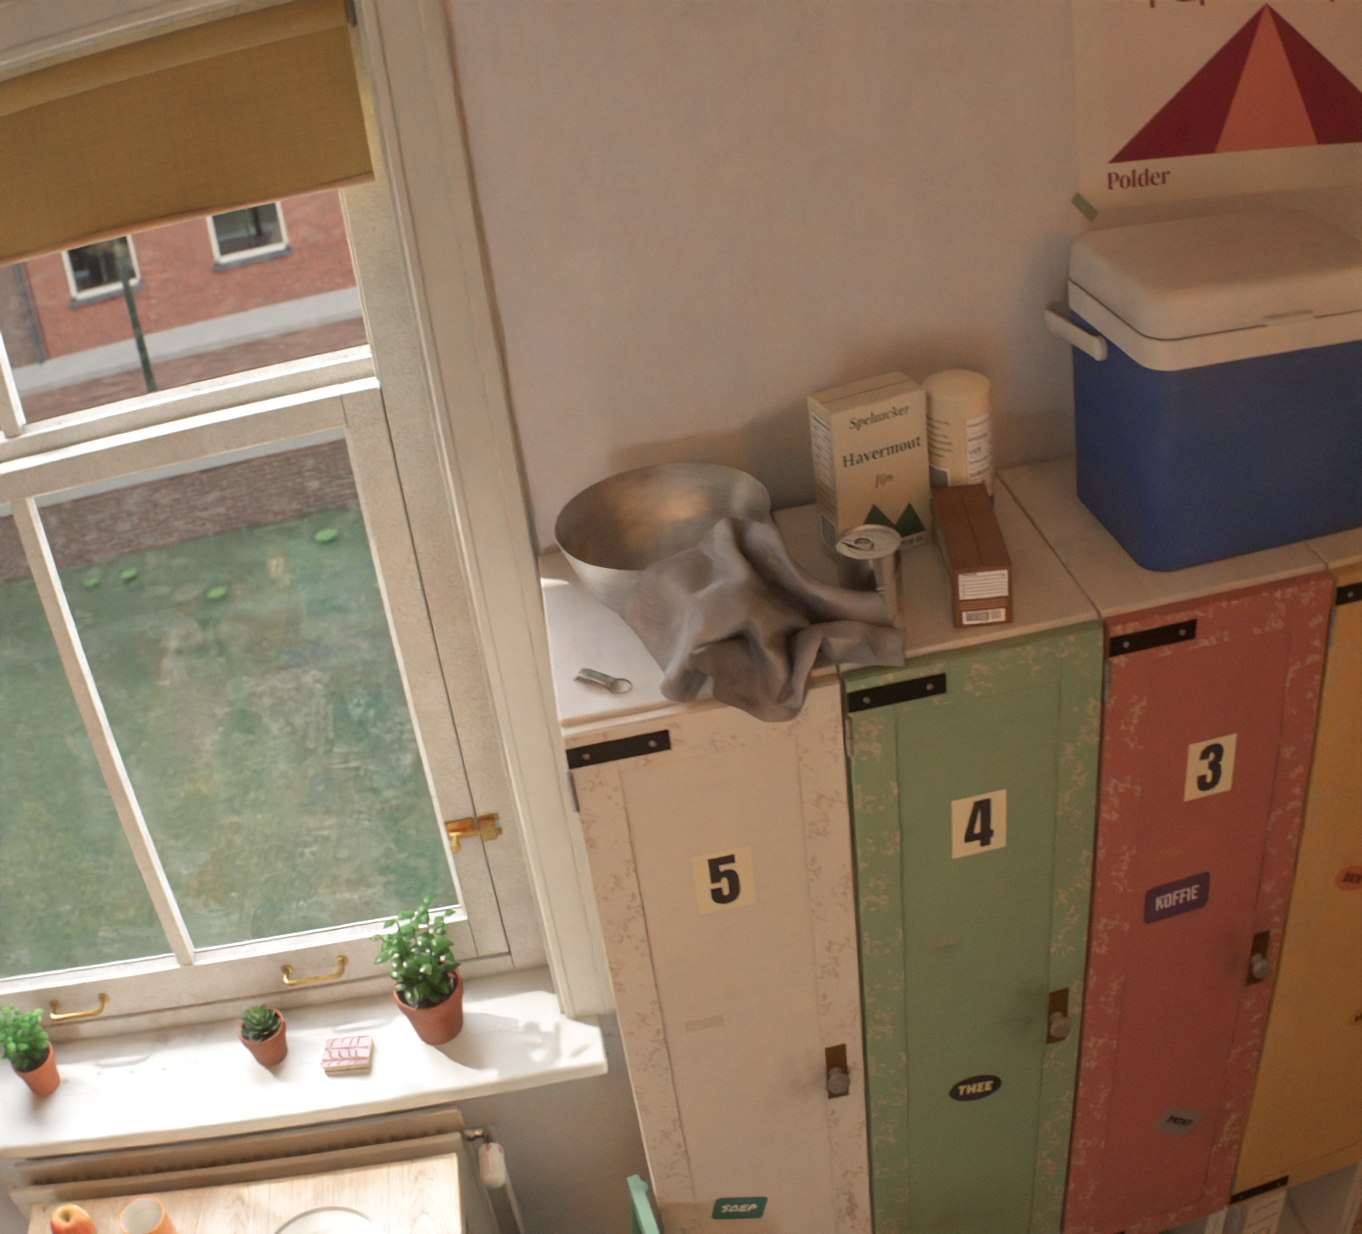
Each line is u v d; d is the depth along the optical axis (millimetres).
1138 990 1931
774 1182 1998
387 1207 2150
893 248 1813
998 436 1962
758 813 1673
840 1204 2044
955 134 1751
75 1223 2070
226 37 1579
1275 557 1688
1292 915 1914
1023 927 1831
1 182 1644
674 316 1814
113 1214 2162
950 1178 2062
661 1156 1929
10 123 1612
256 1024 2276
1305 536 1705
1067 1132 2053
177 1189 2283
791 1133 1951
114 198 1686
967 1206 2105
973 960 1844
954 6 1672
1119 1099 2042
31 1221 2151
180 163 1682
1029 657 1626
